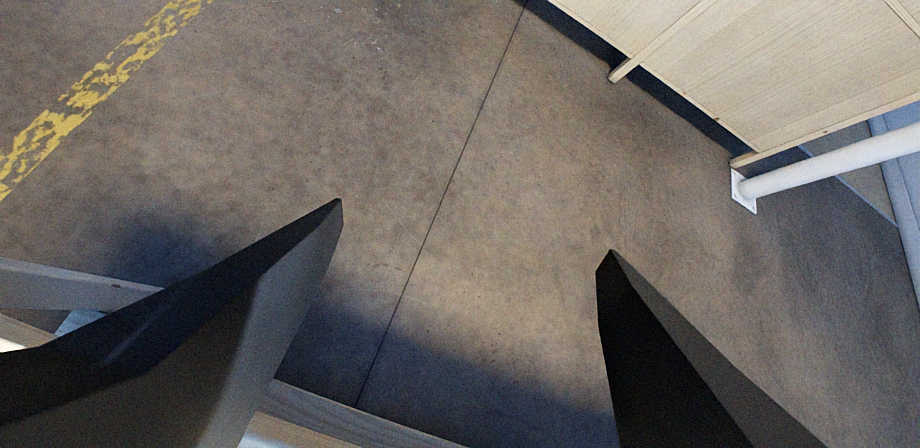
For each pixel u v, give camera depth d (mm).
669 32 1298
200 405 54
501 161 1208
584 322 1128
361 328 879
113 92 831
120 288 499
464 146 1171
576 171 1326
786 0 1071
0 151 711
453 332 962
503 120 1271
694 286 1376
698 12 1199
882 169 2649
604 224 1295
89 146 778
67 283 391
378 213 991
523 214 1172
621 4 1277
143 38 897
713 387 55
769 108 1410
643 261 1311
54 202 721
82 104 798
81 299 426
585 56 1584
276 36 1046
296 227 76
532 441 944
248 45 1003
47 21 822
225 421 62
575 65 1534
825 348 1593
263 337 68
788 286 1631
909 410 1719
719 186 1664
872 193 2421
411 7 1286
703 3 1168
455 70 1264
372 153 1042
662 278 1321
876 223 2282
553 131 1348
